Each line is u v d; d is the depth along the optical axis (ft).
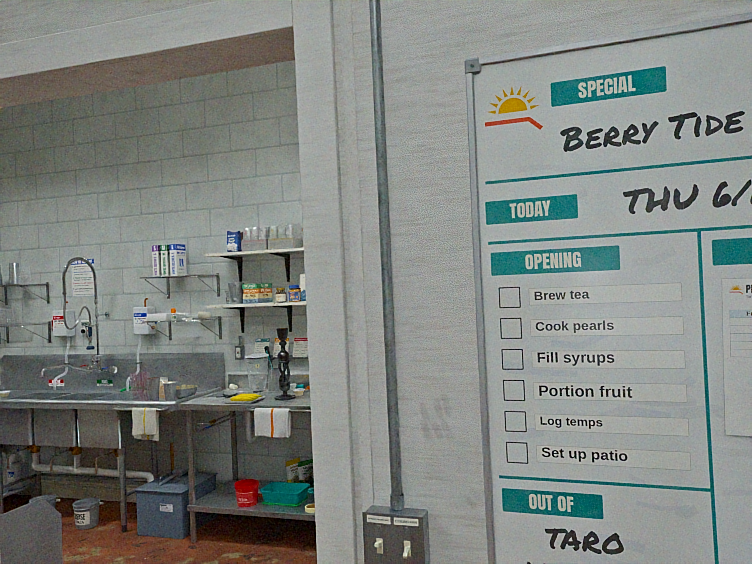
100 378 16.829
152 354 16.411
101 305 17.040
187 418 13.845
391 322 3.489
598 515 3.178
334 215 3.592
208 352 15.949
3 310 18.121
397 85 3.518
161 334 16.442
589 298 3.175
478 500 3.405
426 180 3.472
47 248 17.596
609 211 3.140
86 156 17.124
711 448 3.013
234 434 15.492
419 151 3.482
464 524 3.431
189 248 16.135
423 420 3.496
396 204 3.529
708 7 3.027
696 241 3.020
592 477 3.184
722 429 2.998
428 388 3.484
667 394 3.069
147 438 13.983
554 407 3.237
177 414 16.314
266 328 15.465
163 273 15.642
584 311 3.184
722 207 2.984
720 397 2.998
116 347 16.902
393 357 3.490
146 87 16.476
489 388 3.341
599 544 3.178
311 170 3.634
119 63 4.135
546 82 3.228
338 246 3.587
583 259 3.182
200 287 16.047
